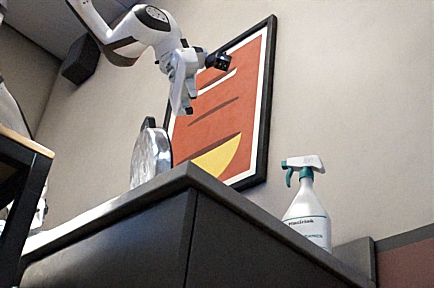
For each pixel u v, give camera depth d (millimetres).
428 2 1556
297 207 1281
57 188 2666
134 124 2437
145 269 932
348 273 1172
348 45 1702
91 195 2387
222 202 1000
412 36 1534
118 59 1613
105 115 2698
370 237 1286
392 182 1340
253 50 2037
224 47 2171
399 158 1361
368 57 1614
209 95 2095
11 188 1055
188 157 1986
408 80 1465
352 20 1749
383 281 1226
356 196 1394
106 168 2415
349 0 1810
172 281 868
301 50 1857
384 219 1304
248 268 987
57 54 3548
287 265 1064
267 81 1859
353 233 1345
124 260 989
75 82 3144
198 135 2011
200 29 2448
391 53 1558
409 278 1187
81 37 3163
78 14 1597
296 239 1091
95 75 3054
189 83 1518
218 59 1637
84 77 3106
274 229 1056
